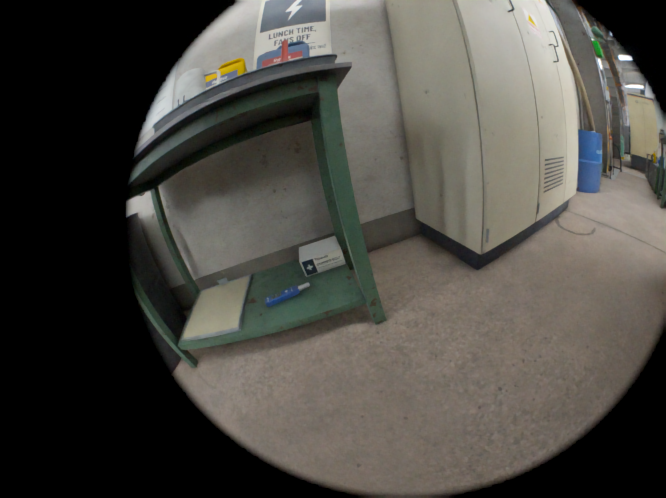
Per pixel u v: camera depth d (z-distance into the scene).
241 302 0.519
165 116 0.145
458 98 0.558
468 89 0.507
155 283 0.305
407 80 0.748
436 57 0.548
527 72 0.556
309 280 0.652
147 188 0.274
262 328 0.432
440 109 0.653
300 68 0.275
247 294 0.572
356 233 0.479
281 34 0.472
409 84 0.748
